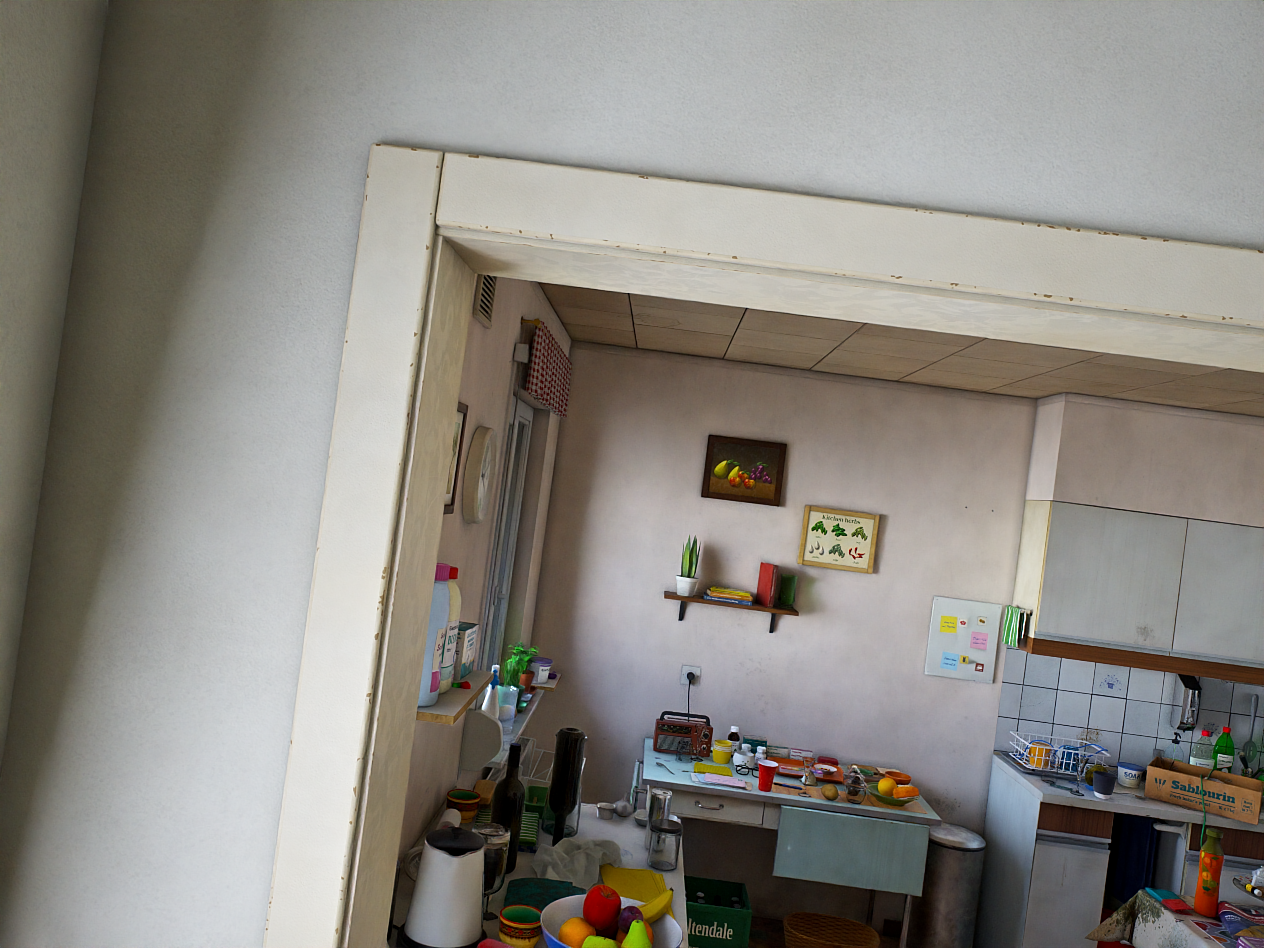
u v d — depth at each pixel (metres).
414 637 0.899
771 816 3.987
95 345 0.821
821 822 3.918
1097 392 4.179
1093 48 0.802
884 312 0.888
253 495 0.815
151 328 0.820
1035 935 3.995
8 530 0.786
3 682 0.805
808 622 4.616
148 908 0.812
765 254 0.795
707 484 4.616
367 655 0.799
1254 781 4.143
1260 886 3.238
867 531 4.597
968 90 0.805
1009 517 4.598
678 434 4.646
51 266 0.797
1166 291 0.786
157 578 0.816
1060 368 3.730
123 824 0.814
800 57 0.809
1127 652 4.282
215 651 0.814
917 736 4.594
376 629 0.799
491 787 2.939
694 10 0.812
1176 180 0.799
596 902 2.005
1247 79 0.799
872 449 4.621
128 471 0.818
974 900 4.286
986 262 0.790
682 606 4.615
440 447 0.904
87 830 0.815
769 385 4.638
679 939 2.004
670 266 0.818
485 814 2.760
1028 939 3.996
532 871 2.478
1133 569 4.264
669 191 0.798
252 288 0.818
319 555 0.801
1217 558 4.255
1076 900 3.993
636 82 0.812
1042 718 4.580
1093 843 4.009
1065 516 4.275
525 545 4.236
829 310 0.911
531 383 3.222
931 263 0.791
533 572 4.389
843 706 4.605
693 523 4.638
